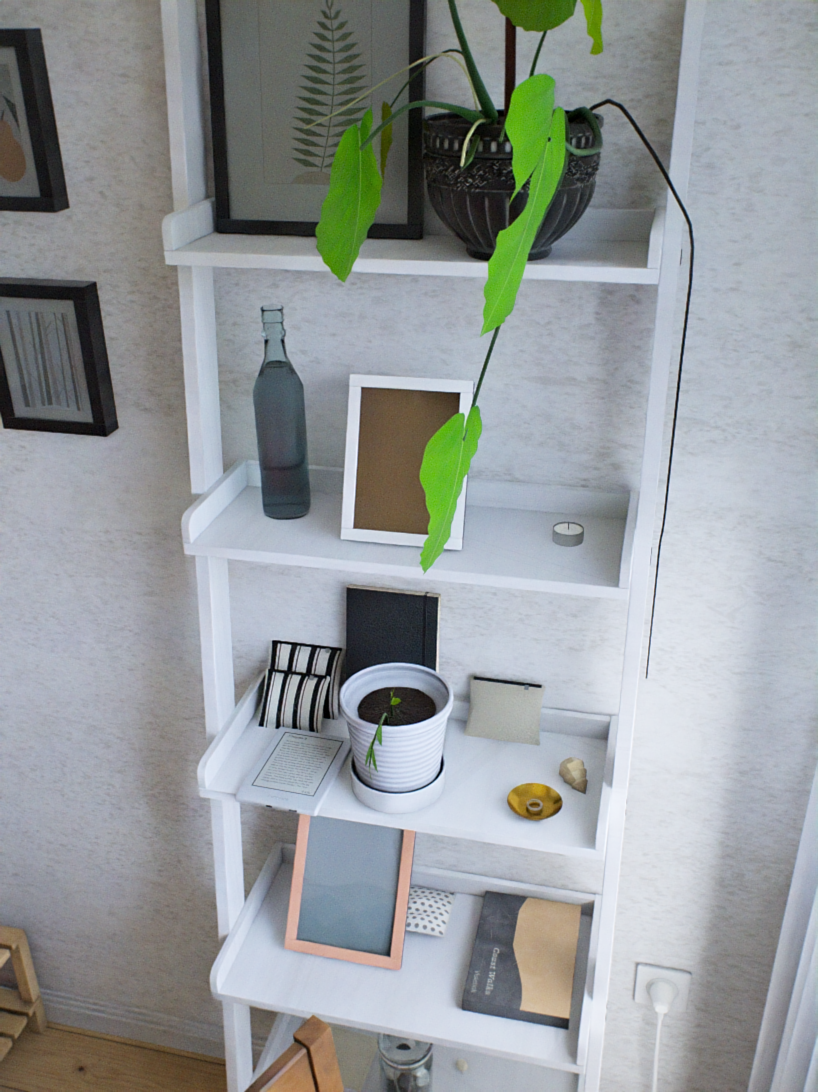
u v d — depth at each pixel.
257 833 1.763
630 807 1.553
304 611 1.536
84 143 1.299
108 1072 2.019
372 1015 1.489
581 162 1.030
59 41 1.250
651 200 1.171
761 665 1.397
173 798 1.773
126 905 1.926
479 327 1.283
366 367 1.342
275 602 1.541
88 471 1.516
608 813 1.304
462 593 1.458
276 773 1.423
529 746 1.481
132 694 1.690
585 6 0.865
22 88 1.250
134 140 1.282
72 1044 2.075
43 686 1.729
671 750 1.491
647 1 1.087
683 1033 1.733
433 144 1.045
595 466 1.327
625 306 1.230
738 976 1.649
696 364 1.240
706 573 1.357
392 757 1.315
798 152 1.116
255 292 1.332
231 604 1.562
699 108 1.119
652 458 1.191
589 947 1.546
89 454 1.503
